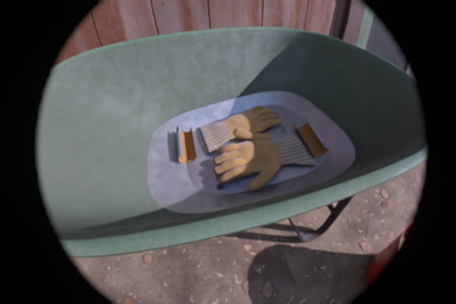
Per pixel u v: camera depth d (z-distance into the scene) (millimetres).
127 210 281
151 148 459
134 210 289
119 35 490
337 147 432
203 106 578
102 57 428
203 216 120
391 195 759
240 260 616
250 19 581
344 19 657
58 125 321
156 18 495
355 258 587
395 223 658
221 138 494
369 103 389
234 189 393
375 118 370
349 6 603
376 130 360
